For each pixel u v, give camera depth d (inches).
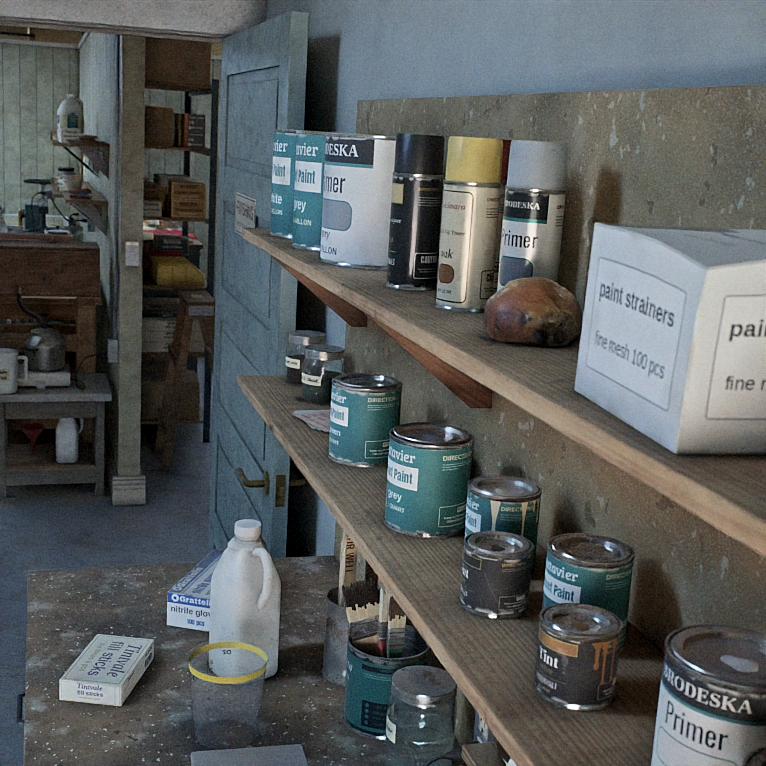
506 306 44.67
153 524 204.11
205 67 242.20
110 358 211.67
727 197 41.41
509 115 60.49
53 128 398.35
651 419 31.53
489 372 40.18
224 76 132.88
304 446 72.08
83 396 210.95
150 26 131.30
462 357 42.73
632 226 35.58
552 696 40.74
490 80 67.87
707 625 36.69
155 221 395.21
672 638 35.74
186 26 132.41
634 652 45.47
